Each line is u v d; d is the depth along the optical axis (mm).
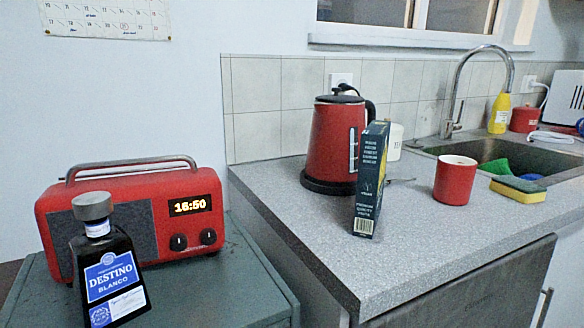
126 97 752
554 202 714
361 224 550
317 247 526
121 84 740
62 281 465
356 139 710
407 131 1249
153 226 488
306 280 548
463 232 581
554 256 826
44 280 498
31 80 661
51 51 663
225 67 835
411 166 938
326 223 603
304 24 919
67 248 449
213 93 848
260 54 871
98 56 704
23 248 739
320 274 500
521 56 1495
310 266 527
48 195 438
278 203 683
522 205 696
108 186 470
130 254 404
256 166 914
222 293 475
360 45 1029
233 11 814
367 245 534
